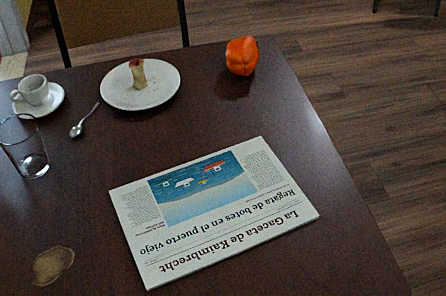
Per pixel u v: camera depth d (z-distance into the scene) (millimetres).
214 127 867
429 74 2170
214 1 2720
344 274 641
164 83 950
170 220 711
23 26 2356
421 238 1516
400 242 1509
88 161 813
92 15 1293
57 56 2366
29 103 895
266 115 887
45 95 898
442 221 1560
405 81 2133
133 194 749
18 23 2291
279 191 746
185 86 957
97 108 916
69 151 832
